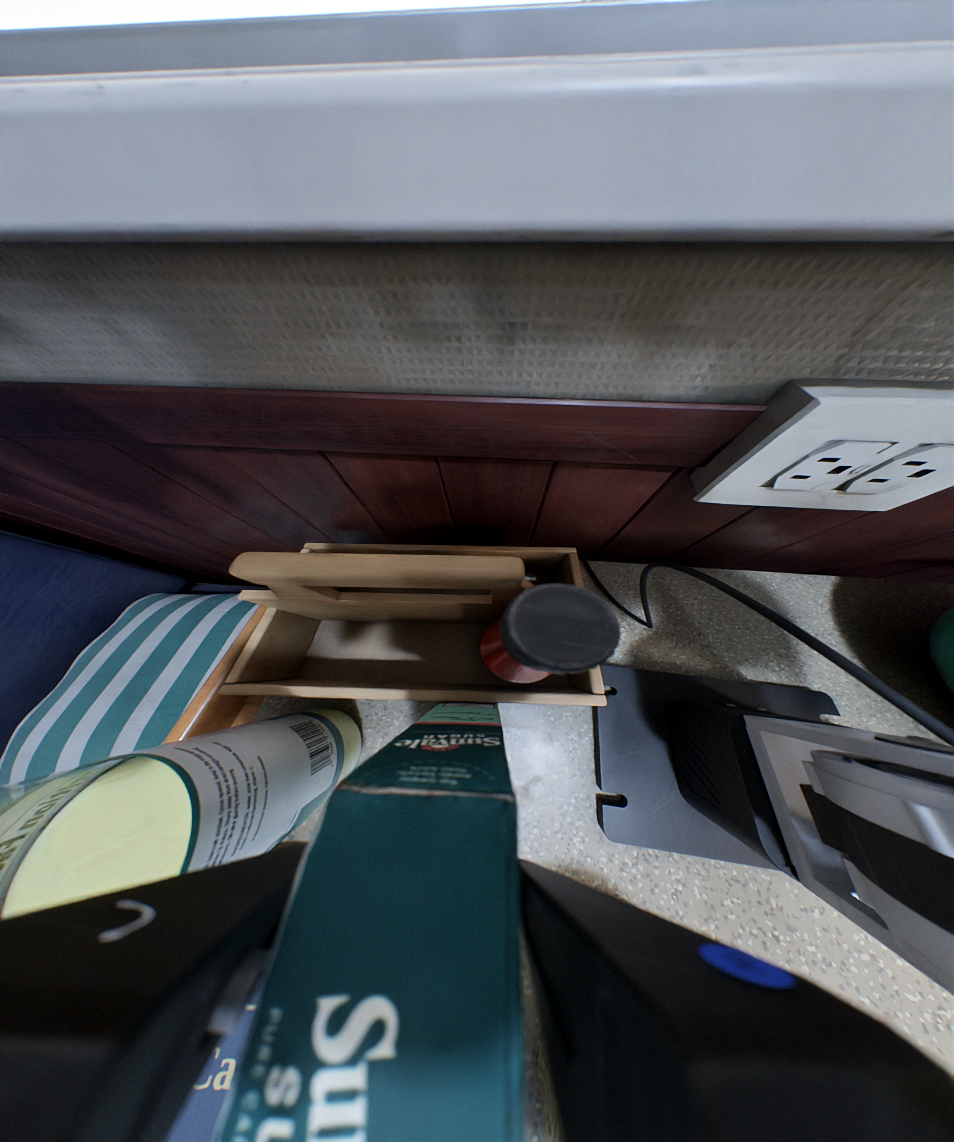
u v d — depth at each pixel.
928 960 0.067
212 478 0.222
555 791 0.171
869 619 0.239
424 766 0.059
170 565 0.506
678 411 0.129
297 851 0.053
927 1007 0.124
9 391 0.149
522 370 0.121
